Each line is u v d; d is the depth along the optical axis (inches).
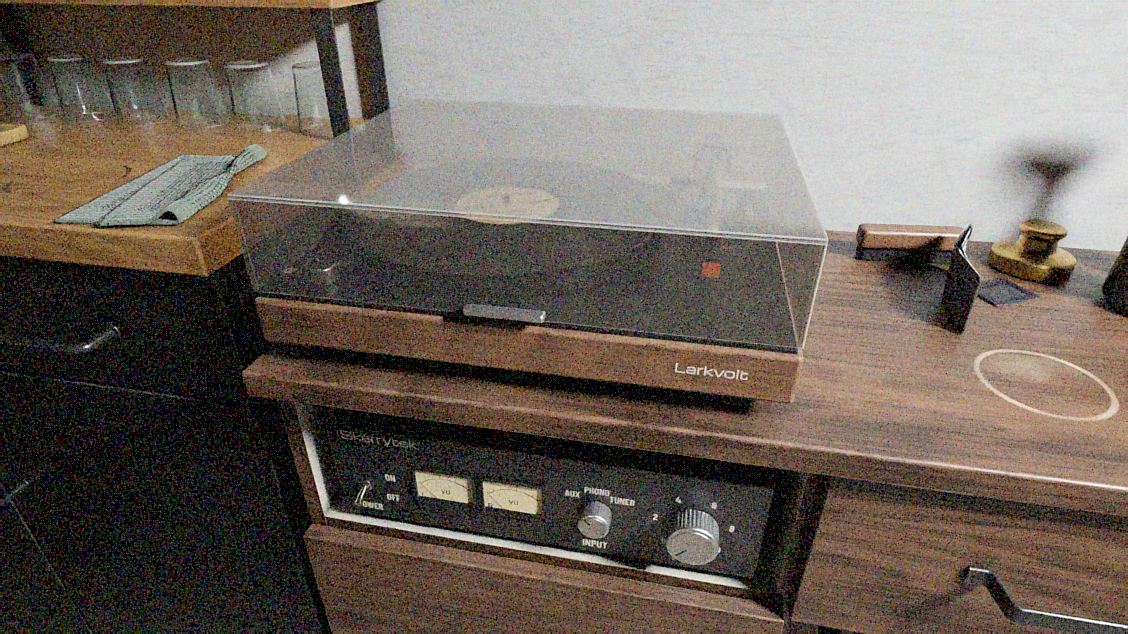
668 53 29.72
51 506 31.28
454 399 19.69
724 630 23.13
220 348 23.48
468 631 26.50
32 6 35.15
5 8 34.86
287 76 34.13
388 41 32.10
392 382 20.44
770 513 25.49
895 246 27.31
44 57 36.58
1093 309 24.28
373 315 19.40
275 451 26.47
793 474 21.97
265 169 26.68
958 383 20.28
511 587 24.44
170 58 35.01
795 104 29.68
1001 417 18.83
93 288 23.29
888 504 18.80
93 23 34.91
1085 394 19.76
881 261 27.95
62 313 24.28
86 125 33.19
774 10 27.97
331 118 29.50
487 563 24.41
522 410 19.27
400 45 32.08
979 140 28.86
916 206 30.84
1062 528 17.97
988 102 28.04
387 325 19.47
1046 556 18.56
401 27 31.63
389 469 23.82
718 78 29.81
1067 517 17.76
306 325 20.14
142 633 35.97
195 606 33.24
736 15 28.37
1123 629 17.64
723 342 17.56
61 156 28.41
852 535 19.68
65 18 35.10
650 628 23.95
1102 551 18.08
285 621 32.14
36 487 30.70
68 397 26.75
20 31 36.07
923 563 19.65
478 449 22.35
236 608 32.49
